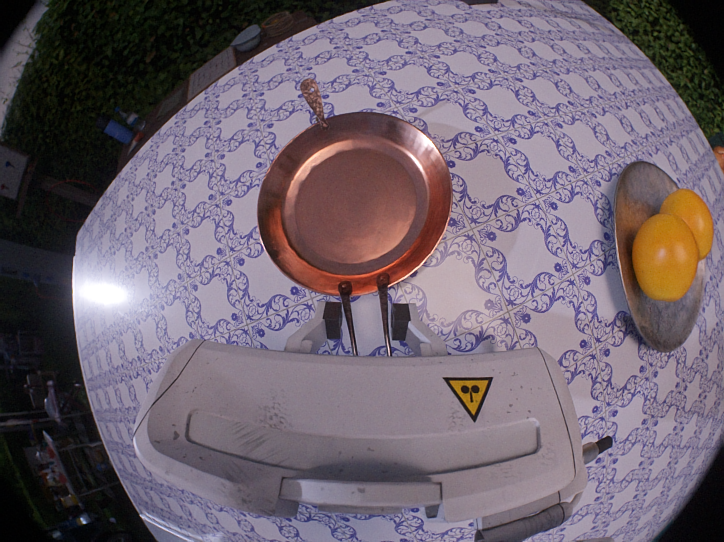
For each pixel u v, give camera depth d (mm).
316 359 105
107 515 1318
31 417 1769
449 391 89
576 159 153
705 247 56
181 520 186
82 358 293
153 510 202
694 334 82
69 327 1717
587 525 78
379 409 85
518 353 100
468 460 65
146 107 1073
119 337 252
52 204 1177
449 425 76
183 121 284
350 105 212
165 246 244
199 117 273
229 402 84
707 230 52
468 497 52
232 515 173
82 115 782
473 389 88
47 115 547
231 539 166
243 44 709
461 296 164
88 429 1443
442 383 92
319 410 84
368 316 178
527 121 169
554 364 91
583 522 82
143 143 869
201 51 969
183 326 219
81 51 486
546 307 147
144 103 1043
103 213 321
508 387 86
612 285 132
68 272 1264
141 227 266
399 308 145
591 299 137
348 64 224
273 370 99
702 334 75
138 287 250
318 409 85
